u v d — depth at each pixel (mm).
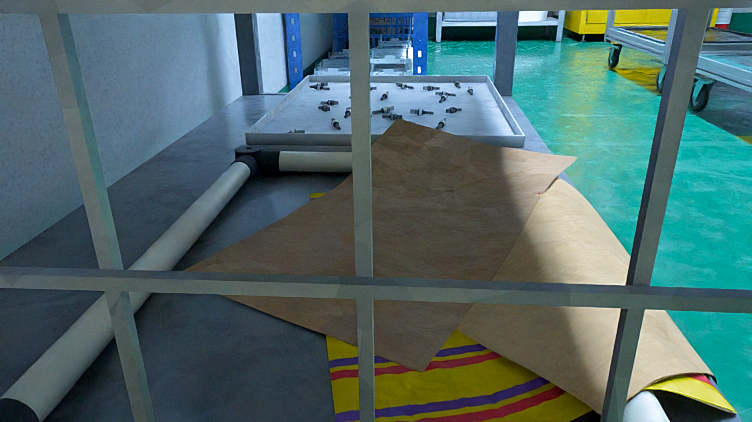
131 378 118
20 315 453
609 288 99
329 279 103
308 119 913
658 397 358
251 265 521
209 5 84
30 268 109
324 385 371
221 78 1243
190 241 536
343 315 441
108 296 111
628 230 1134
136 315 450
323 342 414
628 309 102
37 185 653
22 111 627
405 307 450
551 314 401
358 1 82
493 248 524
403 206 641
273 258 533
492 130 836
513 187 631
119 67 824
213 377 380
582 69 2928
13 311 458
